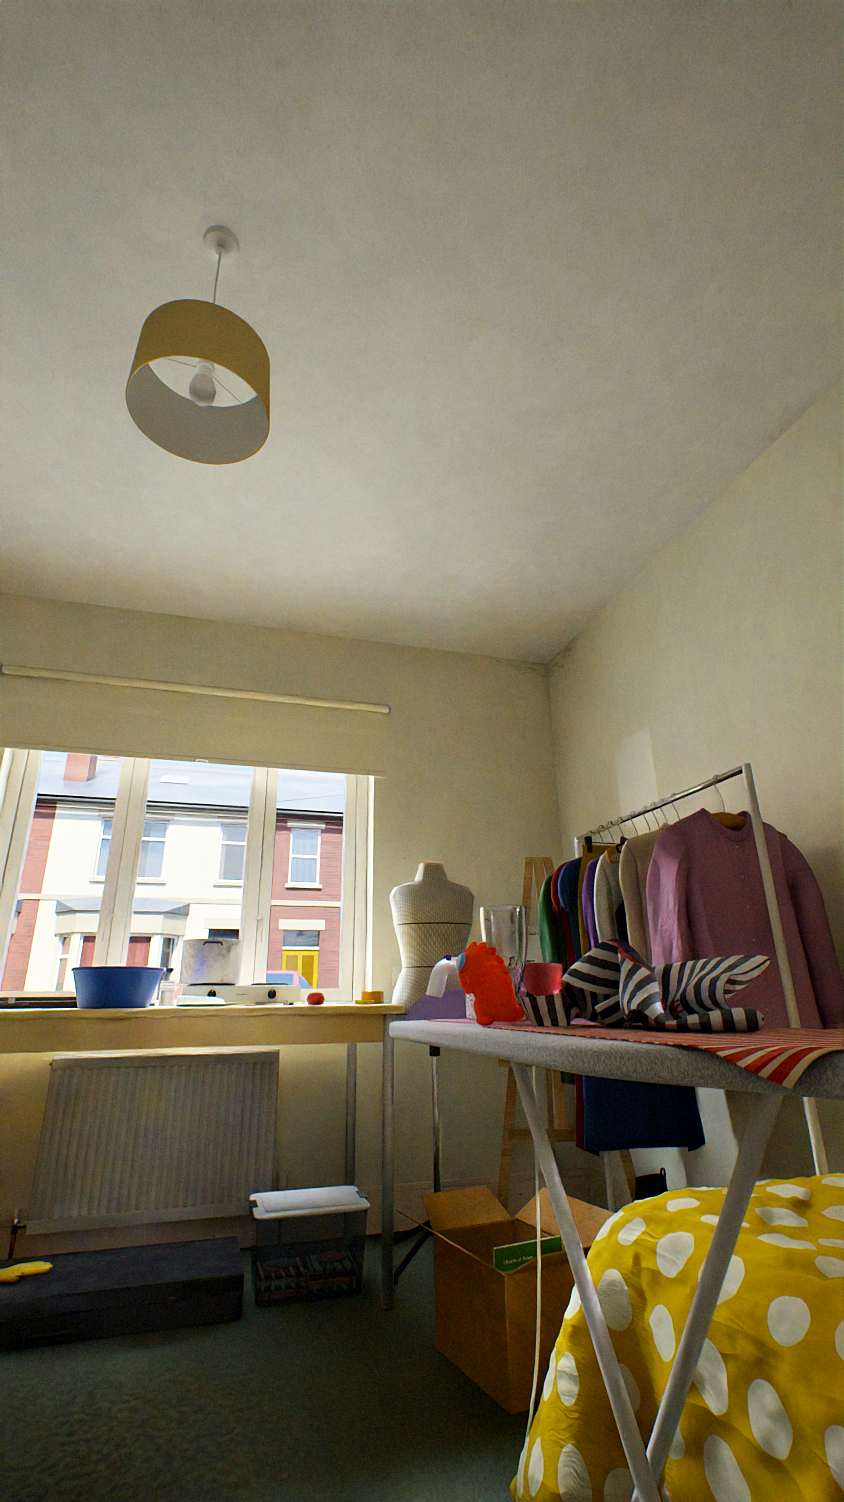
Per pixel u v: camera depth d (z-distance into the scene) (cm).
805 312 202.0
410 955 284.0
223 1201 268.5
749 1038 65.2
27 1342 194.8
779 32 143.0
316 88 151.0
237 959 282.7
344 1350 191.6
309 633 374.9
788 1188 136.3
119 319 201.6
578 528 294.1
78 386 223.4
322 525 290.3
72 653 334.6
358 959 336.3
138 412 164.0
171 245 182.1
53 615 338.3
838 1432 79.6
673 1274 111.3
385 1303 216.4
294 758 346.5
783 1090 50.8
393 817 352.6
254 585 331.8
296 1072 300.1
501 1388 165.5
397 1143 301.8
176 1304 207.0
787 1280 96.2
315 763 348.7
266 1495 135.9
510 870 360.9
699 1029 75.9
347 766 353.1
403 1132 304.0
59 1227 251.7
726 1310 99.3
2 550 303.9
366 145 161.2
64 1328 198.0
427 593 340.1
